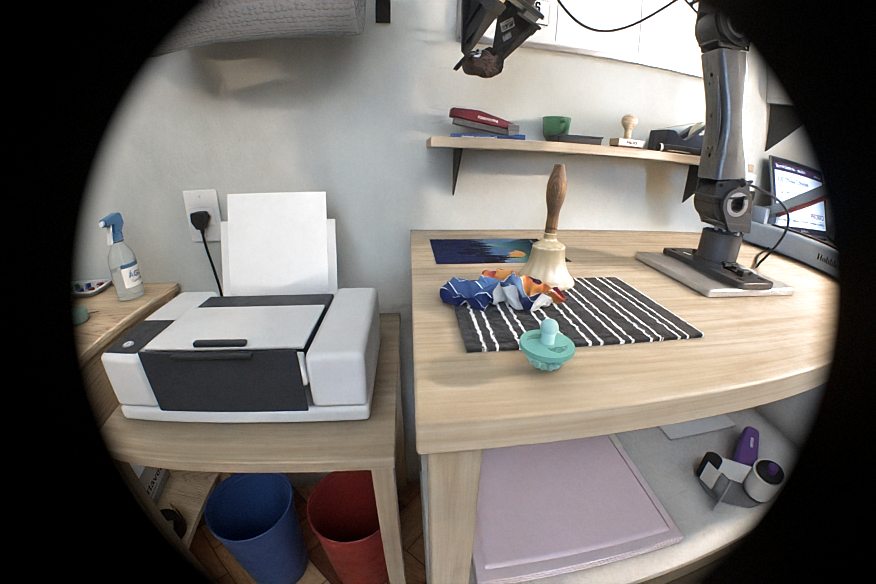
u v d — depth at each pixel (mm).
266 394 466
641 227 871
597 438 704
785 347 316
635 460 664
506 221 816
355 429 495
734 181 456
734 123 423
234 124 654
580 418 243
